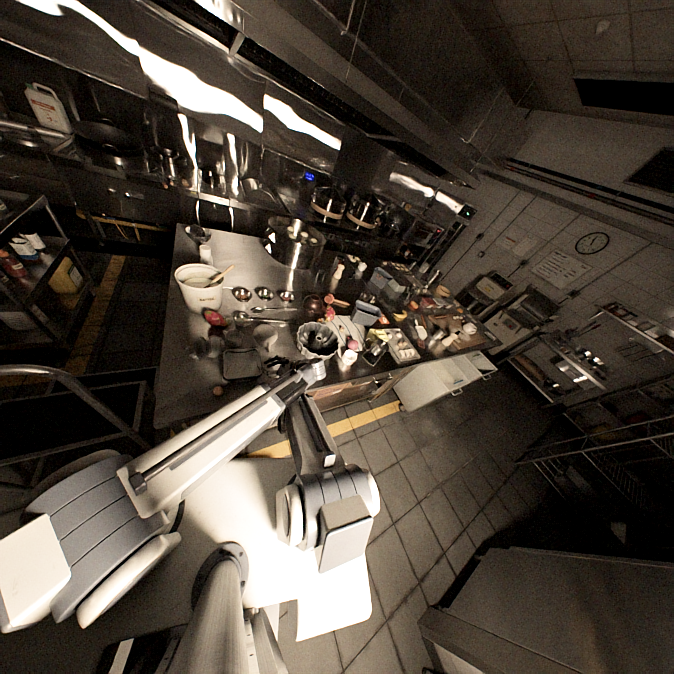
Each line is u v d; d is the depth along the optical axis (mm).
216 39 1884
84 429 824
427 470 1762
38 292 1131
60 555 214
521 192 3535
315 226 2866
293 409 554
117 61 1831
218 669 95
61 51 1706
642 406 2658
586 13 1729
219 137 2355
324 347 1206
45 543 215
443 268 4821
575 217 3034
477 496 1769
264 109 2396
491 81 2568
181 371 828
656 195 2476
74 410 852
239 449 406
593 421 3020
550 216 3255
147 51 1849
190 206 2112
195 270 1036
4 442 730
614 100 2308
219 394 793
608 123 2733
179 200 2042
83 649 268
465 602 1108
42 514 227
